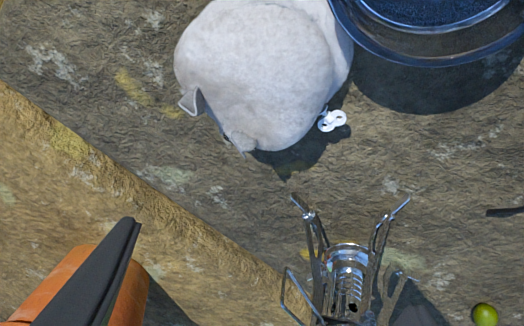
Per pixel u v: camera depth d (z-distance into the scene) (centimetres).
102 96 24.1
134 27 20.7
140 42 21.2
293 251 30.7
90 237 34.7
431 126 21.4
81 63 22.8
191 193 28.4
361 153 23.4
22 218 34.8
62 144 28.9
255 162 25.4
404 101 20.7
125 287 33.5
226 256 34.3
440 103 20.4
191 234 33.2
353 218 27.1
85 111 25.1
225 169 26.2
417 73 19.6
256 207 28.2
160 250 34.0
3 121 27.3
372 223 27.1
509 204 24.0
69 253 35.5
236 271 34.7
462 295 30.7
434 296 31.4
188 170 26.9
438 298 31.5
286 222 28.6
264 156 24.9
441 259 28.4
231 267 34.5
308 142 23.6
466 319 32.7
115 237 5.7
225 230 30.5
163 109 23.9
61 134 29.0
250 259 35.4
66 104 25.0
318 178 25.3
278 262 32.0
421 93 20.3
